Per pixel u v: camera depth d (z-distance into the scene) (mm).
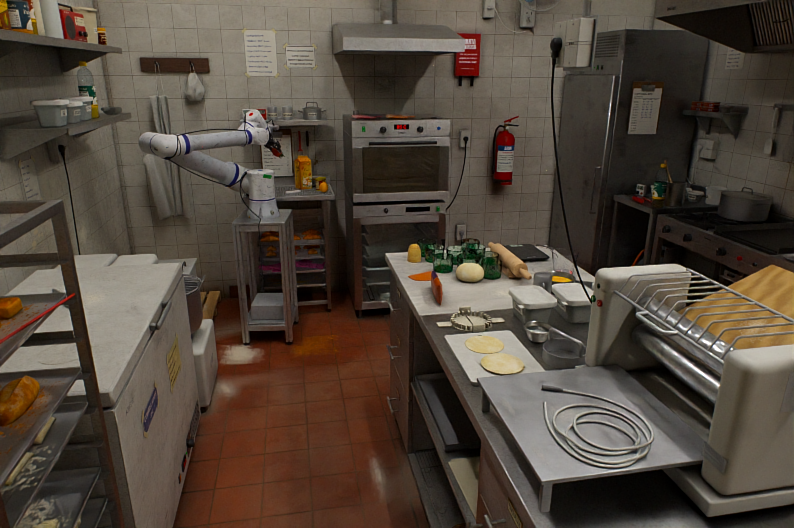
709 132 3816
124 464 1588
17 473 1192
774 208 3334
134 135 3900
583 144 4100
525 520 1083
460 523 2046
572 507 1081
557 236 4586
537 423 1196
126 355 1694
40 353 1703
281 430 2767
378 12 3946
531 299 1848
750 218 3227
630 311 1403
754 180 3466
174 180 3982
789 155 3214
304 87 4010
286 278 3490
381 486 2395
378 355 3509
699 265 3981
